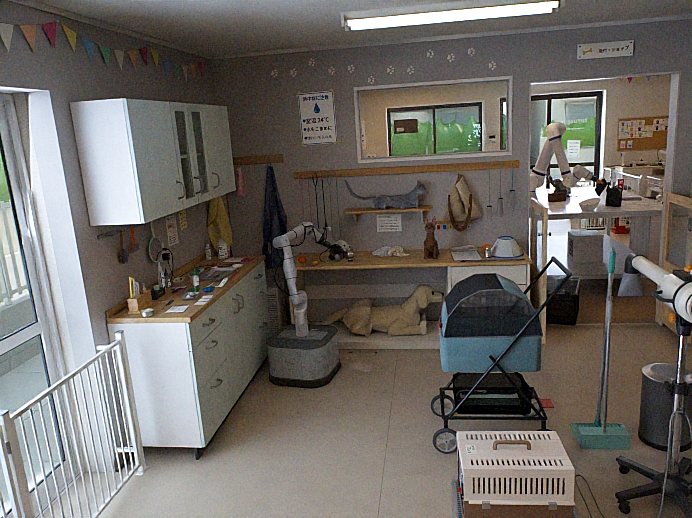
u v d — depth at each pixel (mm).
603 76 4212
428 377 3943
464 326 2893
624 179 8129
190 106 3424
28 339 2732
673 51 4116
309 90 4536
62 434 2959
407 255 4527
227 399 3447
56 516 2719
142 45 3469
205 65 4460
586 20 4013
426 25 3795
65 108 2708
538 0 3065
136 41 3397
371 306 4690
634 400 3455
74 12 2771
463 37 4275
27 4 2451
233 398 3551
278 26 3488
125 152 2750
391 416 3450
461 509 2518
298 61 4494
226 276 3654
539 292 4280
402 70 4403
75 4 2613
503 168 4457
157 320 2945
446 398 3364
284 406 3660
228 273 3780
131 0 2605
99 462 3051
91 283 2873
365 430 3310
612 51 4157
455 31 4132
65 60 2719
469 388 3293
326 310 4964
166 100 3768
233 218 4880
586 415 3320
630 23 4101
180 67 4001
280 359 3911
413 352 4388
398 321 4494
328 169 4666
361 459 3025
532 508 2377
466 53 4310
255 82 4579
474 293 2843
